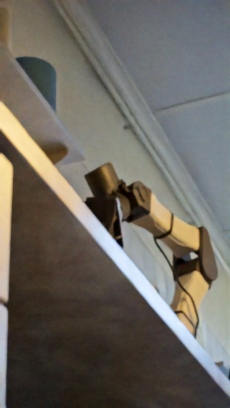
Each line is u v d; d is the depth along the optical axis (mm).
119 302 1391
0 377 938
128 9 3835
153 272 4151
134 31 3950
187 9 3843
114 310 1414
